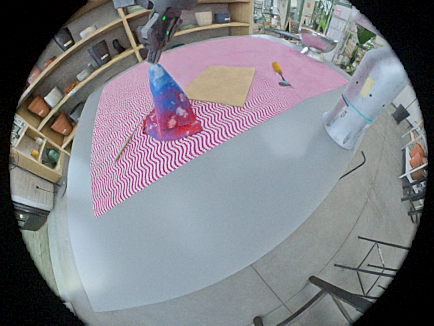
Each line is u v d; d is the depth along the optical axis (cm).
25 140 62.1
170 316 52.6
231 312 55.0
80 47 42.3
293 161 28.0
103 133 37.5
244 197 25.4
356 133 23.5
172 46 93.4
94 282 15.7
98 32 36.0
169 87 25.2
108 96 51.5
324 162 27.2
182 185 27.3
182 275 19.1
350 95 19.7
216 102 37.1
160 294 16.7
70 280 52.0
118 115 40.8
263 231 22.2
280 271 67.6
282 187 25.6
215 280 18.5
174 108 29.1
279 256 73.1
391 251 44.3
